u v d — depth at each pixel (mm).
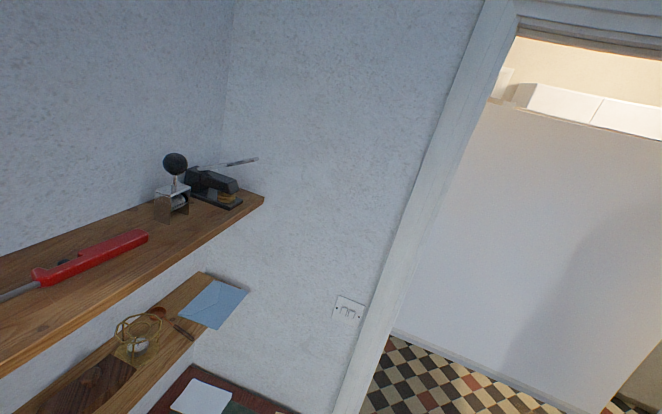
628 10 623
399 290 923
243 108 883
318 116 836
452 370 2524
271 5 784
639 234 1092
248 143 912
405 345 2619
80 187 586
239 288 1029
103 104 574
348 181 870
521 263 1212
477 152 1130
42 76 485
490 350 1355
